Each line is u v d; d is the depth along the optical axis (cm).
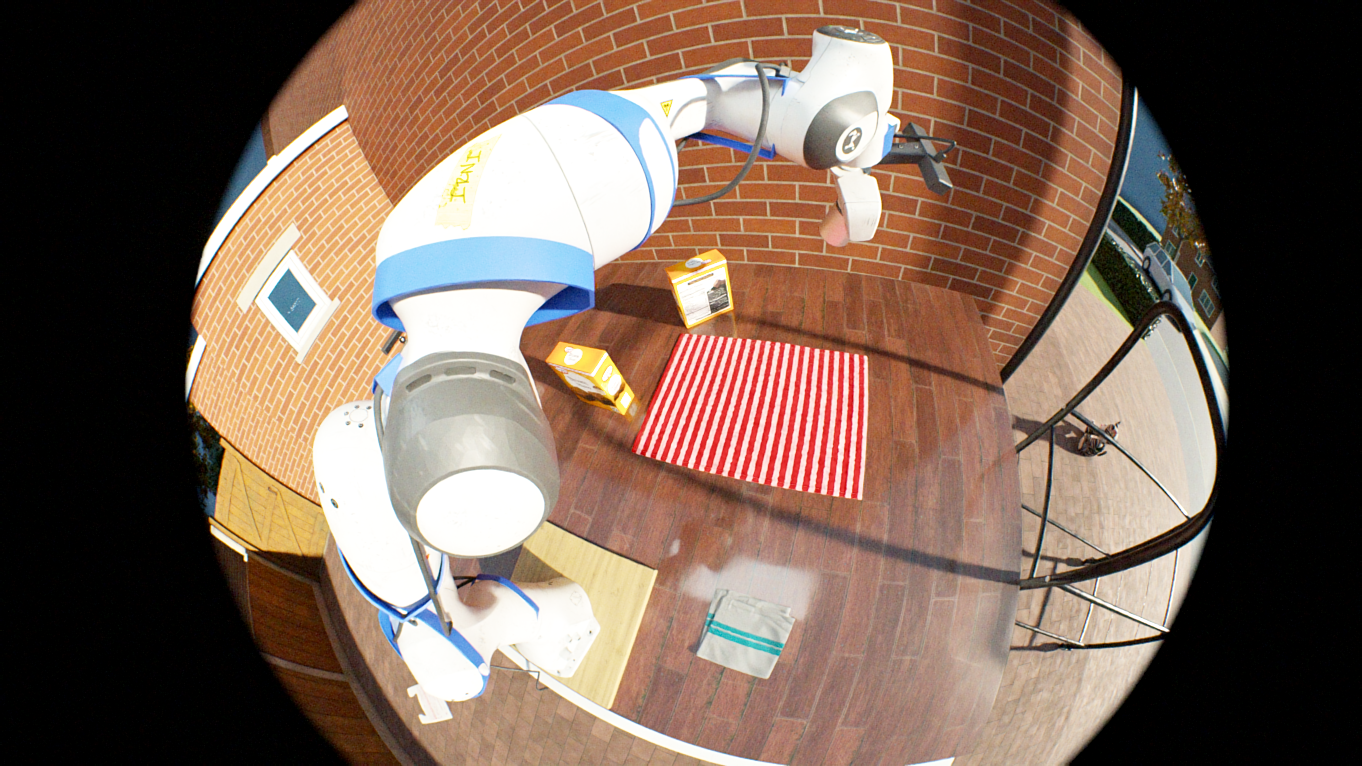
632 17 47.4
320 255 85.6
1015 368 101.5
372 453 11.0
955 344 68.0
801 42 48.0
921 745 19.8
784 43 49.8
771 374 73.0
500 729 66.1
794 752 26.7
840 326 78.3
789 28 44.9
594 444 71.0
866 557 46.7
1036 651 47.3
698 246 127.8
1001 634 28.2
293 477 107.8
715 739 30.9
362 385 146.9
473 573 54.7
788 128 20.4
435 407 9.3
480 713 70.3
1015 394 124.5
